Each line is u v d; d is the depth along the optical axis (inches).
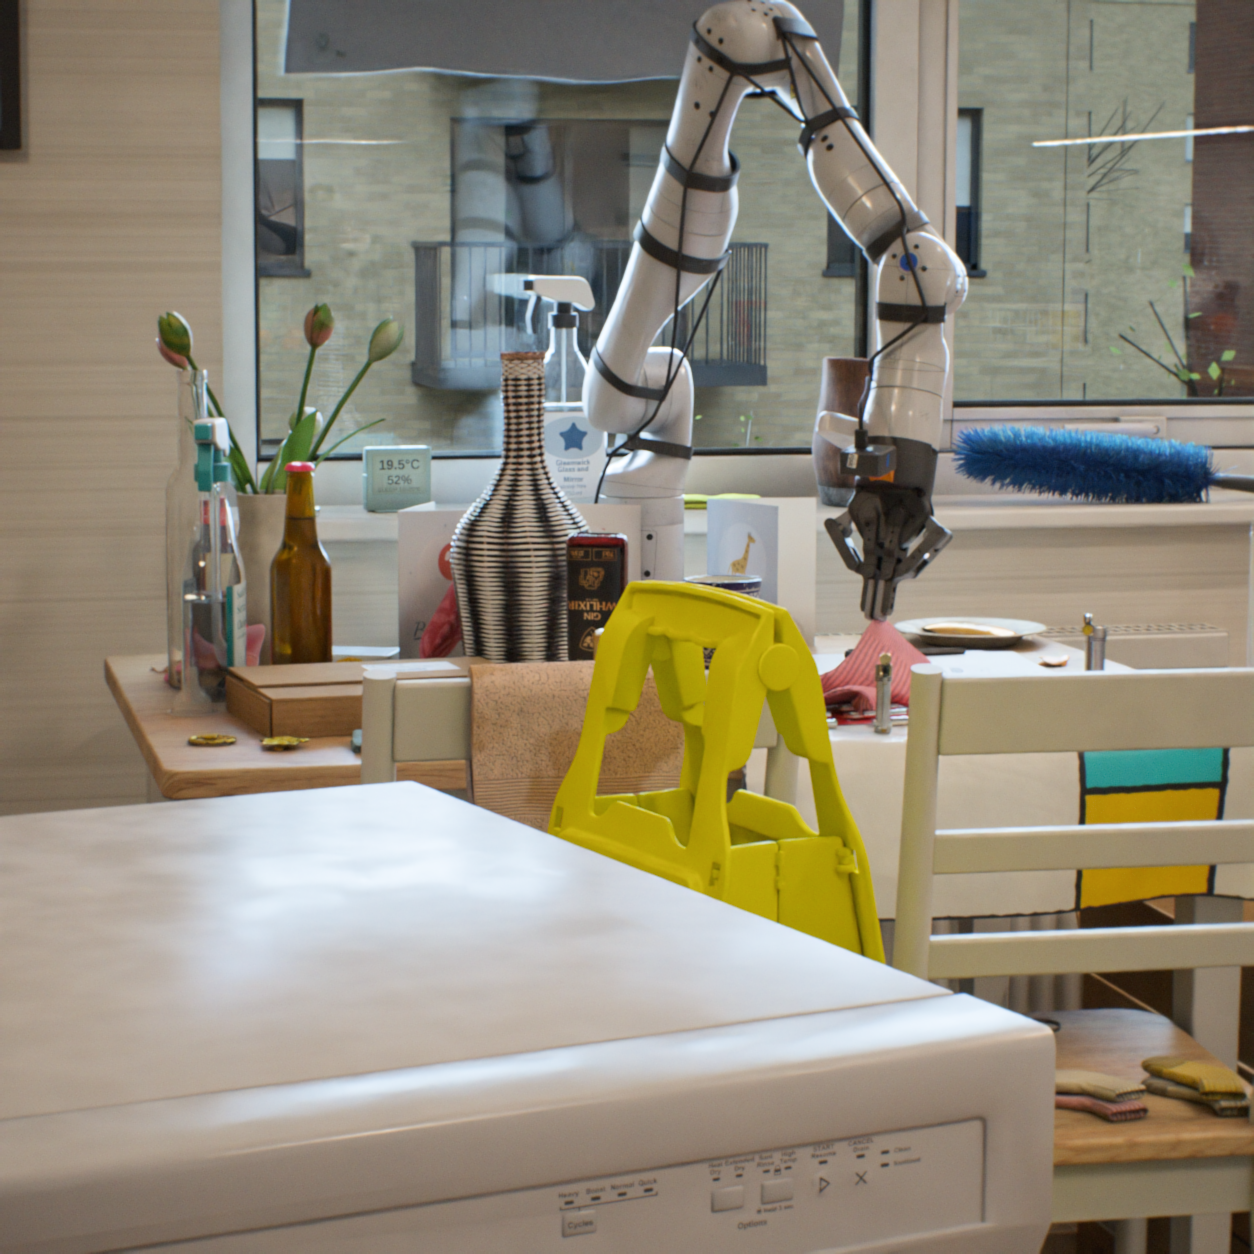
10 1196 41.59
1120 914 131.89
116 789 137.44
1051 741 95.72
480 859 62.62
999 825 108.36
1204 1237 115.11
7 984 52.03
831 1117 47.70
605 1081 46.43
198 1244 43.11
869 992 51.76
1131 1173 100.80
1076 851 97.13
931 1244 48.89
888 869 107.44
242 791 102.88
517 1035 48.90
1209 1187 101.37
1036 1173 49.70
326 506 144.36
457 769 104.51
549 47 145.06
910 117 149.07
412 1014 50.19
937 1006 50.99
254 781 102.94
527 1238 45.58
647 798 85.82
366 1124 44.19
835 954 54.48
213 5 134.13
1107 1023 114.59
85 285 134.36
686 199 123.44
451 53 143.83
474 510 120.03
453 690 93.38
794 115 118.98
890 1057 48.19
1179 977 114.93
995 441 145.18
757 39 119.35
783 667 78.62
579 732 94.20
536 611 118.54
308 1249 43.92
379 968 53.32
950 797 107.96
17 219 133.32
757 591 121.46
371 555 138.81
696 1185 46.85
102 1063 47.12
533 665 93.95
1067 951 98.12
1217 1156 100.61
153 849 63.48
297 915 57.42
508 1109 45.14
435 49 143.60
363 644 139.24
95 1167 42.23
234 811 67.69
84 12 132.88
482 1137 44.87
